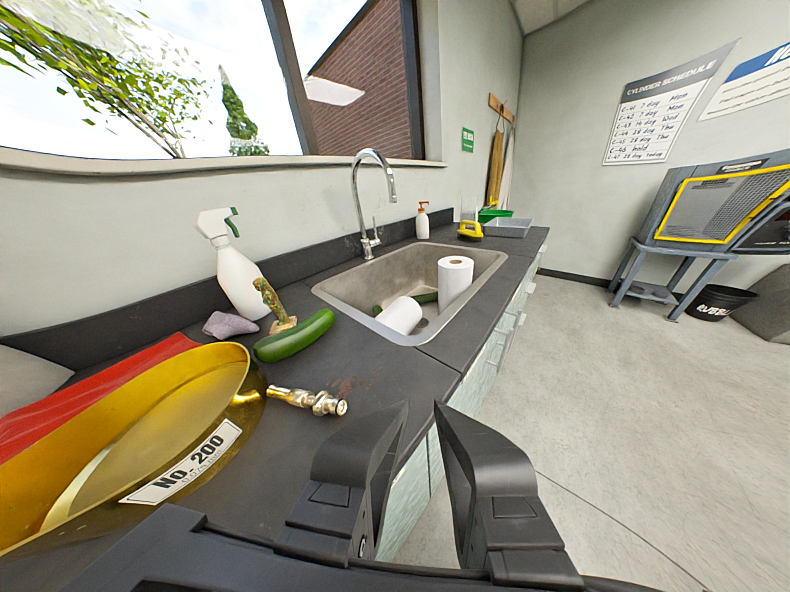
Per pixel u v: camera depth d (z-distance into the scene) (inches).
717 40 38.40
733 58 38.17
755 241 38.06
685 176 41.01
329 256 26.79
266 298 13.05
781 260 43.85
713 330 46.56
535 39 55.47
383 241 33.98
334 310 16.94
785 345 39.87
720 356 39.39
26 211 9.79
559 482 26.59
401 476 9.42
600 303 66.74
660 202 47.64
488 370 24.93
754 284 47.19
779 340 40.30
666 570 18.11
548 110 62.95
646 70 44.69
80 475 6.10
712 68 39.48
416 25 30.79
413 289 37.73
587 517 22.23
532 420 36.17
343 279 24.48
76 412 8.57
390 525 11.68
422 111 38.63
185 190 14.63
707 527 20.12
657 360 42.03
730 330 45.60
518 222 39.06
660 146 48.71
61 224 10.53
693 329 48.20
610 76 49.17
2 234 9.58
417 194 38.47
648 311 58.70
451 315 14.51
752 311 45.51
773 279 44.21
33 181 9.73
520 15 48.71
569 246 79.13
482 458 2.06
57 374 10.87
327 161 22.57
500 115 58.57
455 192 49.77
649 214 53.14
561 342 53.22
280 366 11.54
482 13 37.06
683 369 38.41
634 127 50.60
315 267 25.65
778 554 19.06
